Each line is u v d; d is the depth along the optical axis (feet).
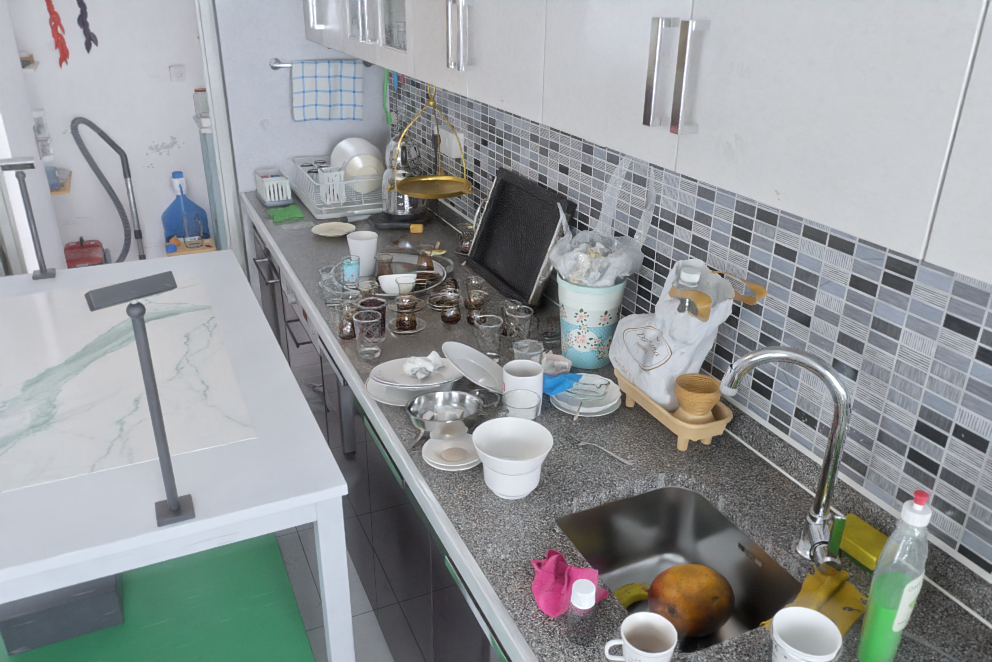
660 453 4.894
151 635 6.297
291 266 7.876
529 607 3.691
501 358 6.067
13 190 9.647
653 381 5.013
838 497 4.355
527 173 7.335
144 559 4.326
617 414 5.320
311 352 7.926
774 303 4.655
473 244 7.823
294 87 9.963
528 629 3.567
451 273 7.759
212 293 7.384
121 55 14.930
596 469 4.726
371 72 10.579
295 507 4.619
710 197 5.025
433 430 4.779
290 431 5.200
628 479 4.637
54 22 14.198
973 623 3.639
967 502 3.703
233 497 4.543
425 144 9.767
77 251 15.098
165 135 15.784
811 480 4.524
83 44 14.605
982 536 3.661
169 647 6.188
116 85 15.086
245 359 6.148
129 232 14.942
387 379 5.445
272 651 6.167
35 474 4.710
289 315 8.898
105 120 15.234
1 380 5.768
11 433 5.118
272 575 6.939
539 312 6.899
